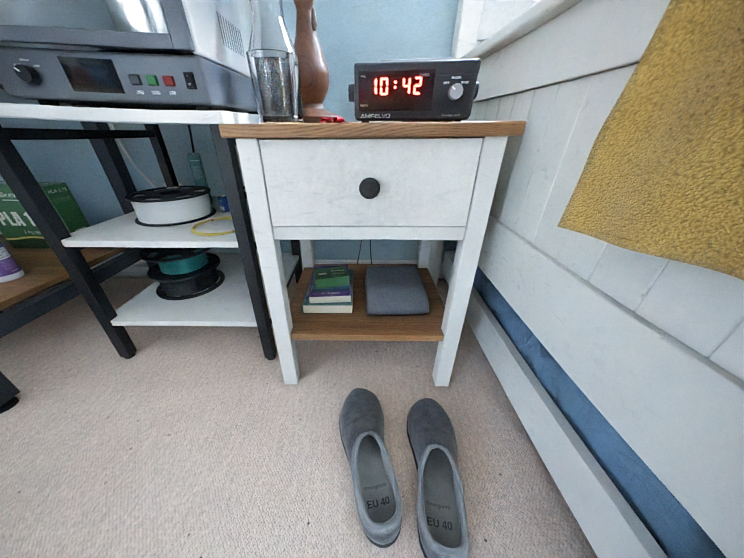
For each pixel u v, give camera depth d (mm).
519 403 553
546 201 416
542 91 430
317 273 735
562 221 303
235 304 787
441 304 731
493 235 565
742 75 182
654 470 265
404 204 472
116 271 919
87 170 1019
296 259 1049
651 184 228
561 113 389
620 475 386
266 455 556
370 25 798
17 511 498
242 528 460
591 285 334
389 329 644
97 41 472
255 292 666
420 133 404
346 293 704
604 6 323
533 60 443
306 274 884
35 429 622
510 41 504
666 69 224
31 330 913
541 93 432
